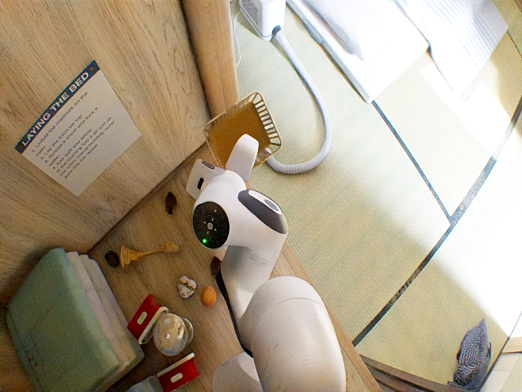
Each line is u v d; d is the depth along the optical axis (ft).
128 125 2.577
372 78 6.509
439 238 6.153
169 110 2.851
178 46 2.348
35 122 1.787
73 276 2.672
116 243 3.582
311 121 6.602
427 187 6.349
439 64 6.753
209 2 2.106
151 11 1.922
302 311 1.380
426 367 5.679
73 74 1.802
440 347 5.743
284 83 6.760
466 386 5.342
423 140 6.538
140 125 2.701
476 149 6.515
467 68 6.693
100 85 2.048
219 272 2.300
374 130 6.571
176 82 2.643
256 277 2.201
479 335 5.517
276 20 6.493
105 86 2.091
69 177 2.437
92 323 2.566
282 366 1.226
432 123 6.614
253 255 2.155
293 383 1.174
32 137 1.844
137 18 1.882
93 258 3.548
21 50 1.345
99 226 3.337
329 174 6.398
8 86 1.416
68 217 2.792
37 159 2.012
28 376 2.440
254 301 1.583
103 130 2.388
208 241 2.048
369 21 6.332
